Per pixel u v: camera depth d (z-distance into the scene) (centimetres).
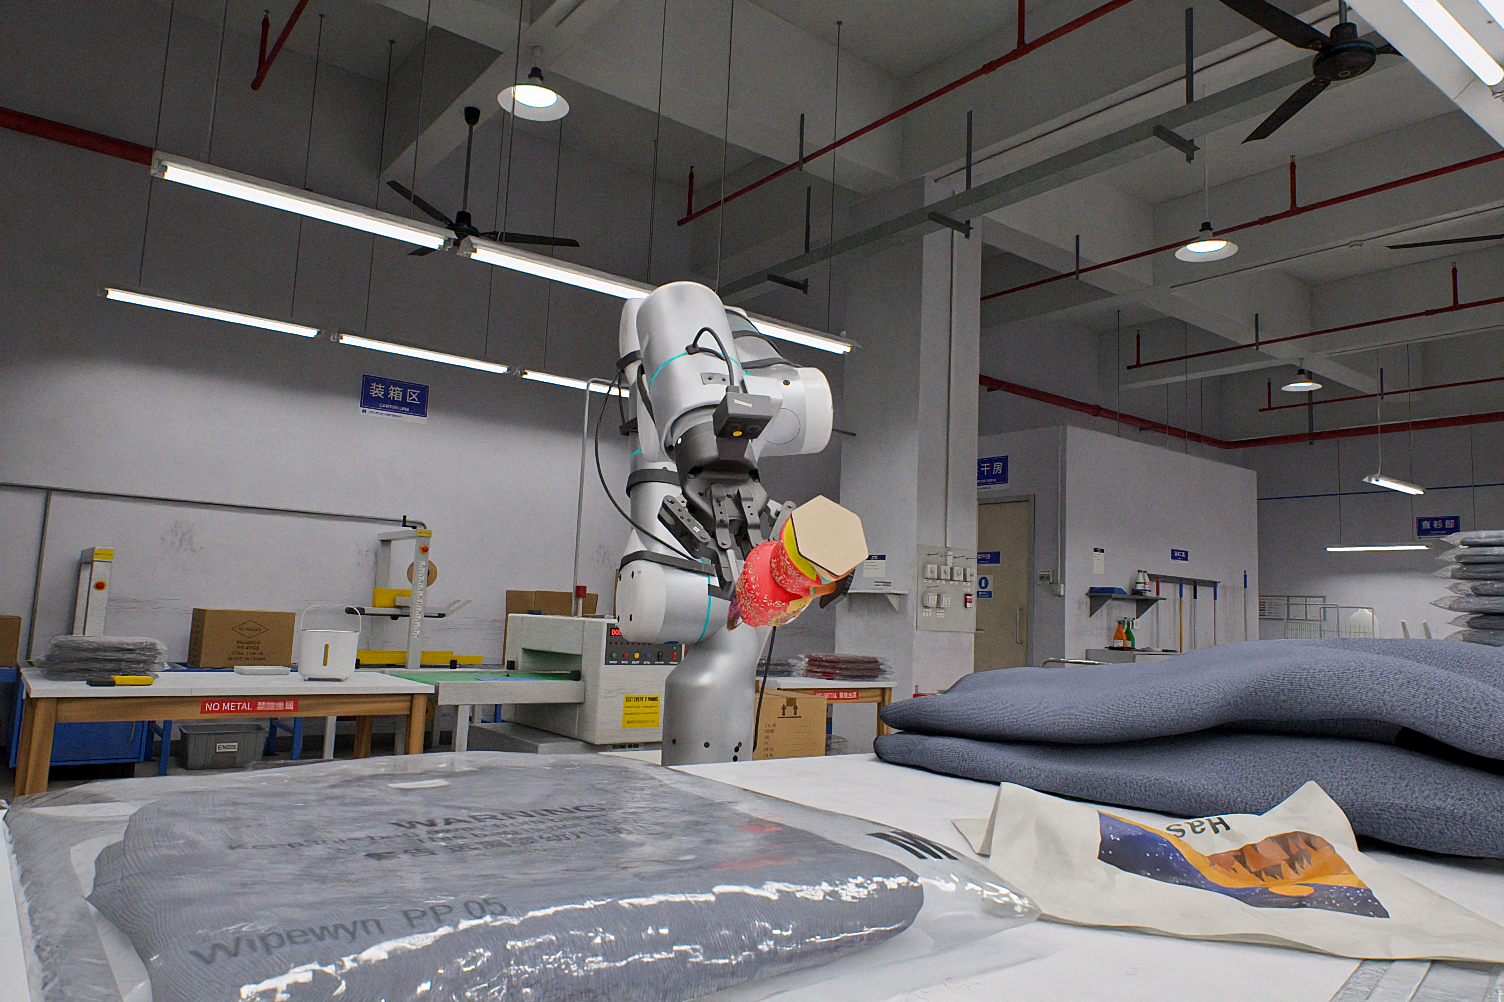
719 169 869.5
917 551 659.0
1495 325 959.3
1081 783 90.4
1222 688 86.2
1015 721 99.7
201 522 656.0
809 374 113.3
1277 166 817.5
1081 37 593.9
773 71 637.5
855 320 728.6
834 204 758.3
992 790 94.5
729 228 867.1
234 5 658.5
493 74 585.7
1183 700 88.3
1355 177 768.7
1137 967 46.5
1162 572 890.7
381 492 727.7
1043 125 612.2
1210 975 45.9
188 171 411.5
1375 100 711.3
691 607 132.2
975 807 85.3
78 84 630.4
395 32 681.5
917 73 701.8
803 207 788.1
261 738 612.3
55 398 612.4
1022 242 806.0
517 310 802.2
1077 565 814.9
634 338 142.7
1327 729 82.7
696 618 132.8
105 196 635.3
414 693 419.6
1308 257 809.8
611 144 831.8
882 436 693.7
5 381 597.9
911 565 659.4
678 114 623.5
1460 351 1239.6
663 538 134.8
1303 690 80.7
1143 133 519.6
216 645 596.9
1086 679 107.4
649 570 131.6
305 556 693.4
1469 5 144.3
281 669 440.6
